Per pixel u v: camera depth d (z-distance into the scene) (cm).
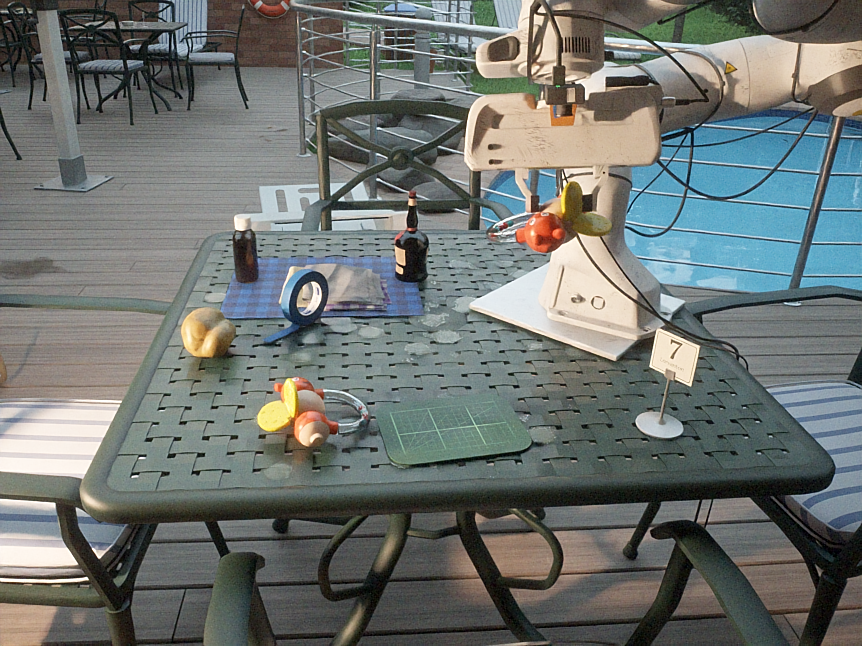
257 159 509.0
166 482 79.8
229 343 103.7
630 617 155.0
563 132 73.4
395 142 512.8
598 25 71.1
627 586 163.0
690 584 164.0
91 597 102.2
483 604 157.3
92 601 102.1
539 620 153.7
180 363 103.6
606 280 113.3
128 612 104.0
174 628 149.0
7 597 102.1
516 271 139.2
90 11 561.3
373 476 82.0
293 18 948.6
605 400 98.0
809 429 138.1
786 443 90.0
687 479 82.9
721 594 76.2
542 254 148.3
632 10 72.8
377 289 126.4
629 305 112.6
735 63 100.5
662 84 100.6
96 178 449.2
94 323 272.6
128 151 520.4
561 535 177.5
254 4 927.5
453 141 557.0
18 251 337.3
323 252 145.2
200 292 126.1
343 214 273.2
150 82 637.4
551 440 89.3
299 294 122.8
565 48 70.0
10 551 103.8
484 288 131.5
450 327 116.3
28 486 88.7
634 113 72.2
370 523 179.3
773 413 96.3
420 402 95.4
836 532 114.4
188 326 102.4
